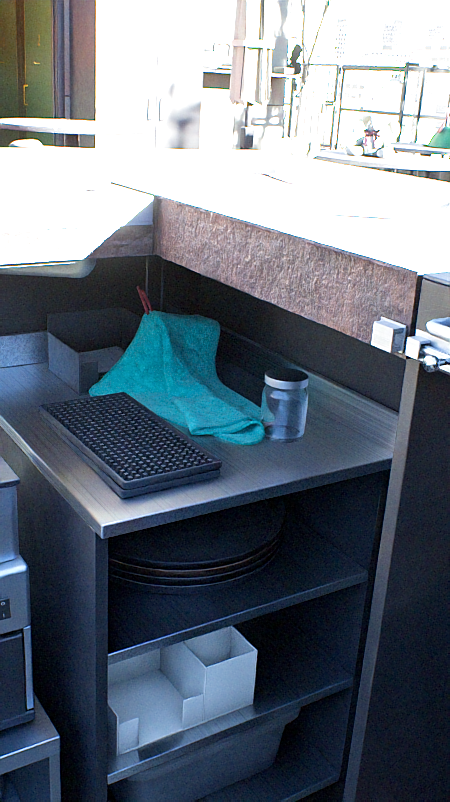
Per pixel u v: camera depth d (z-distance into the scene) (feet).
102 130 13.055
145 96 20.646
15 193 3.790
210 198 3.908
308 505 4.778
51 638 4.113
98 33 19.513
